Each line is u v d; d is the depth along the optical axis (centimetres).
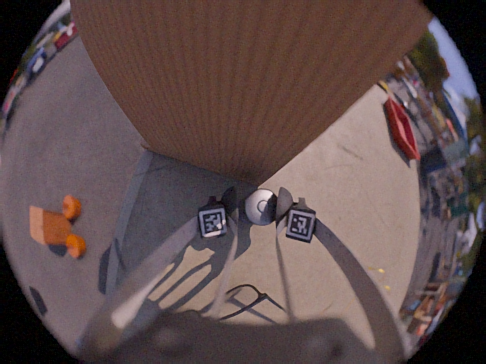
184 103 7.8
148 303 12.7
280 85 5.3
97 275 58.8
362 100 31.9
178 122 10.0
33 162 58.2
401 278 18.3
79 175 76.1
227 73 5.4
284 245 17.9
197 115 8.7
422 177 154.4
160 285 14.0
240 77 5.4
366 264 18.5
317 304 15.7
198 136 11.3
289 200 12.1
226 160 14.3
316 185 21.1
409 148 27.1
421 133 222.1
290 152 9.7
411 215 24.2
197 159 16.3
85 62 111.6
